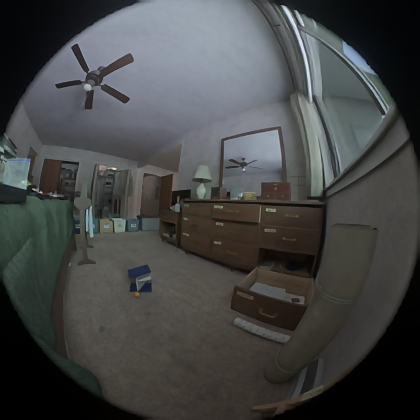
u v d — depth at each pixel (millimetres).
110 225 2300
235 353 336
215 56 726
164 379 162
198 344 400
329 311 129
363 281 91
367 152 150
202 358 311
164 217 2163
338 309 112
